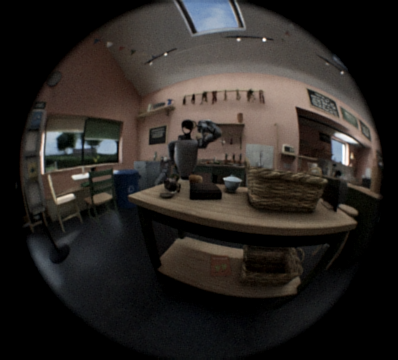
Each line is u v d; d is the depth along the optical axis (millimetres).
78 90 760
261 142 1857
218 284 411
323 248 607
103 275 457
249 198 409
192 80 2047
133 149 2958
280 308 250
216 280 438
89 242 739
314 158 1991
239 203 380
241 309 361
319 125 1564
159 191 486
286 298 248
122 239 1009
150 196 413
